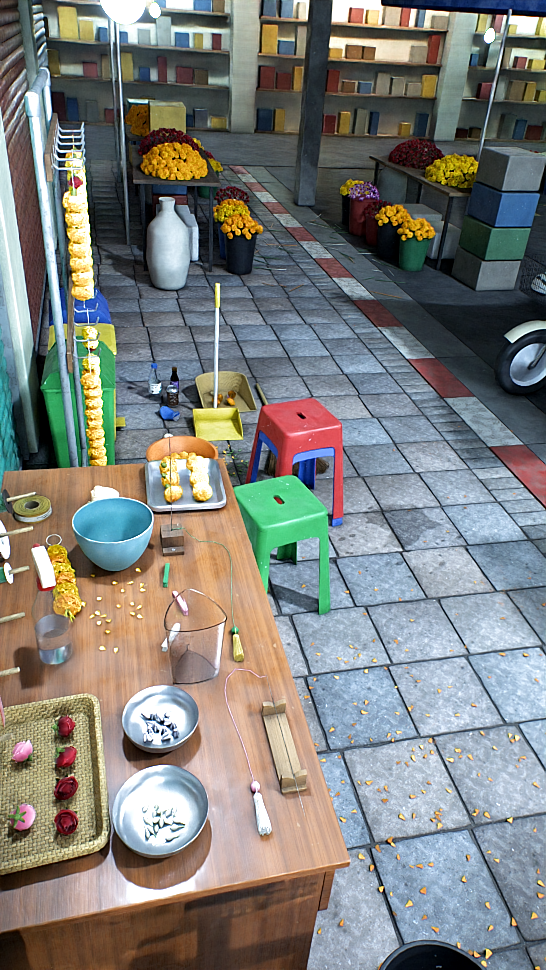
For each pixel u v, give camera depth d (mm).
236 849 1115
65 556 1621
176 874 1078
